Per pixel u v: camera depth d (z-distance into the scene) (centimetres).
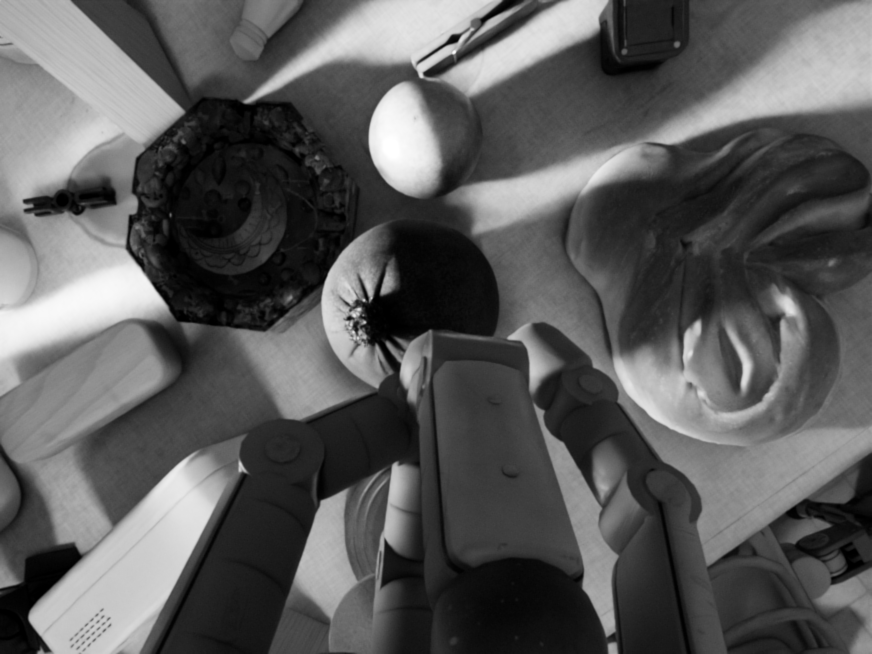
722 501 29.0
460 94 26.6
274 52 32.3
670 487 12.6
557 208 30.2
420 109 25.5
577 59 30.1
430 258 22.5
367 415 12.8
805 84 28.7
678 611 10.4
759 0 29.0
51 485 33.8
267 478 11.0
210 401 32.6
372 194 31.5
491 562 6.2
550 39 30.3
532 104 30.4
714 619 10.5
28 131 34.3
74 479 33.7
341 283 22.8
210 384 32.6
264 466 11.3
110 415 30.1
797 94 28.7
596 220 26.6
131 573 24.5
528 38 30.5
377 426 12.7
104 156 33.6
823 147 25.9
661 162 26.0
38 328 34.1
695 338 24.7
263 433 11.9
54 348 33.9
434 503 7.3
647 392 26.6
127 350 29.4
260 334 32.3
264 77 32.4
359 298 22.3
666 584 10.8
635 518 12.4
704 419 25.3
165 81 30.5
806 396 24.3
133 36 29.3
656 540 11.6
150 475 33.0
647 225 25.6
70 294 33.8
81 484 33.6
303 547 11.0
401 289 21.8
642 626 10.5
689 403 25.3
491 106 30.7
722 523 29.0
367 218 31.5
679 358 25.6
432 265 22.4
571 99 30.2
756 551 87.4
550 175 30.3
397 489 14.1
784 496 28.6
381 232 23.6
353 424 12.5
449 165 26.4
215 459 25.1
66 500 33.7
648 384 26.3
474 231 30.7
